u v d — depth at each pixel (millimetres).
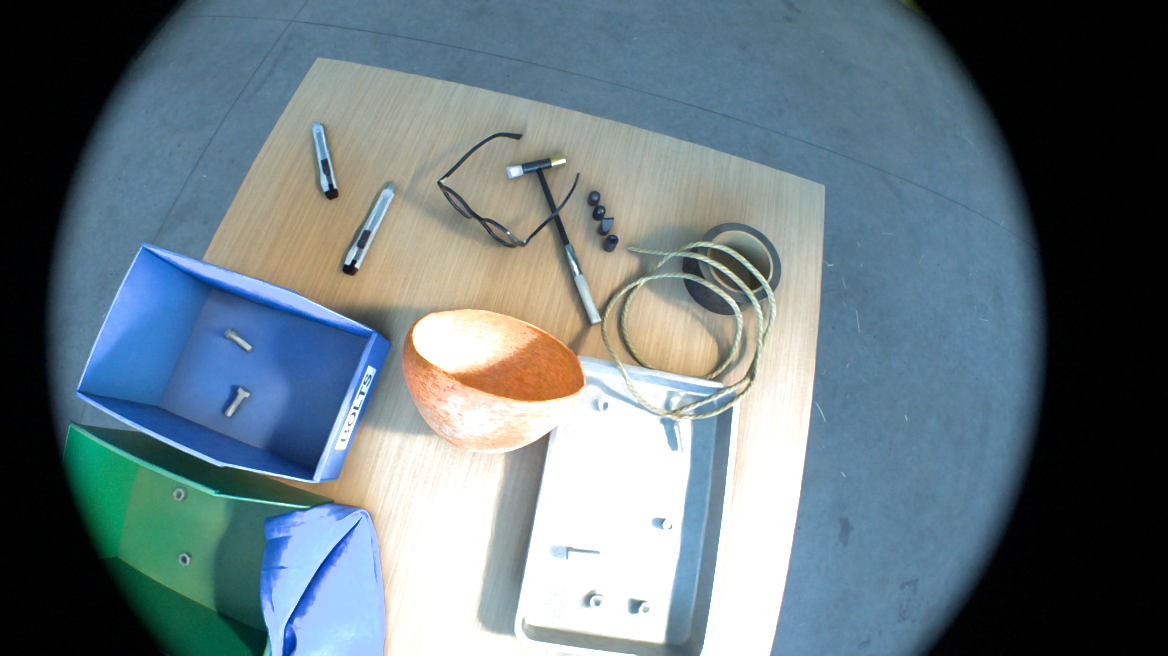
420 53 1662
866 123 1744
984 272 1594
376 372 470
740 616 439
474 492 456
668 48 1759
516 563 441
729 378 508
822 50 1849
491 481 460
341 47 1651
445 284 515
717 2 1875
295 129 559
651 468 474
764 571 453
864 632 1201
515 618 400
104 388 367
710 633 406
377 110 575
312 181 540
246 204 526
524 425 344
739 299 484
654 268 525
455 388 327
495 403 327
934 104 1840
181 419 432
